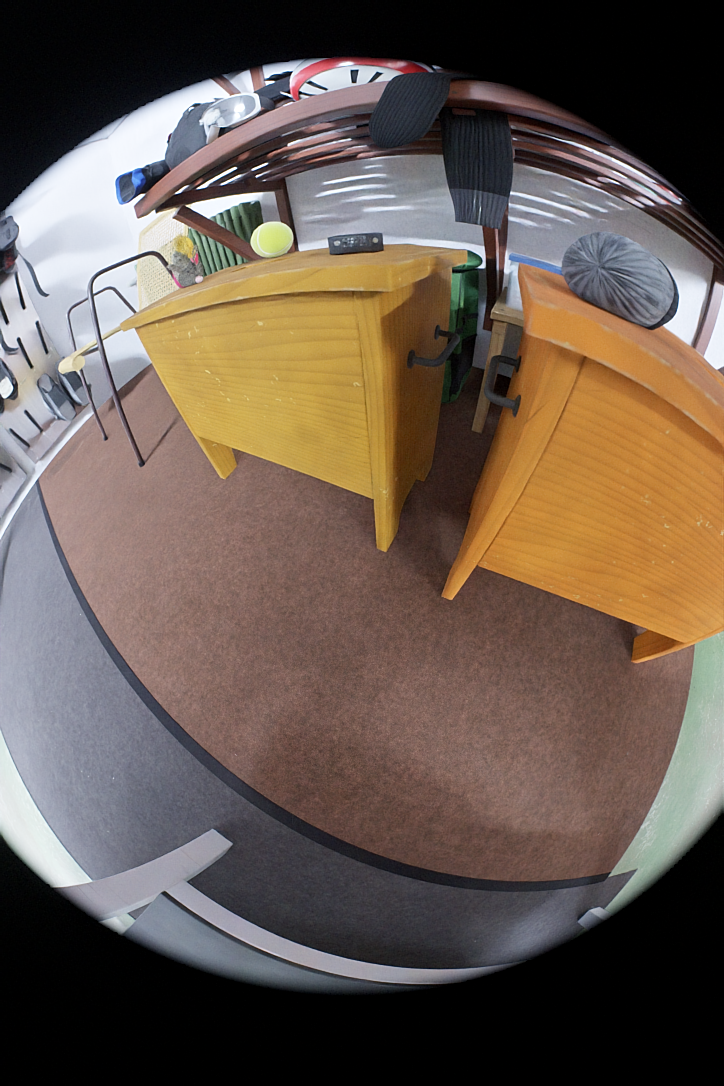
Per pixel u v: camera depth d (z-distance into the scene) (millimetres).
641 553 173
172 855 142
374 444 310
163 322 284
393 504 434
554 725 316
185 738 362
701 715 178
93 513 695
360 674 416
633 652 335
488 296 567
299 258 224
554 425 148
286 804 302
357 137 201
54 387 716
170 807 278
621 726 270
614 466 140
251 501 625
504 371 814
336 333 212
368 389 250
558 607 423
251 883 193
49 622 497
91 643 465
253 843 253
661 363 64
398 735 357
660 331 108
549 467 175
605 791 205
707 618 147
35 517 772
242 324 244
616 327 77
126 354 1223
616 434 123
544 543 241
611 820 154
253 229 620
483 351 798
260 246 269
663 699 258
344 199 501
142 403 1048
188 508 640
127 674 427
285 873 216
